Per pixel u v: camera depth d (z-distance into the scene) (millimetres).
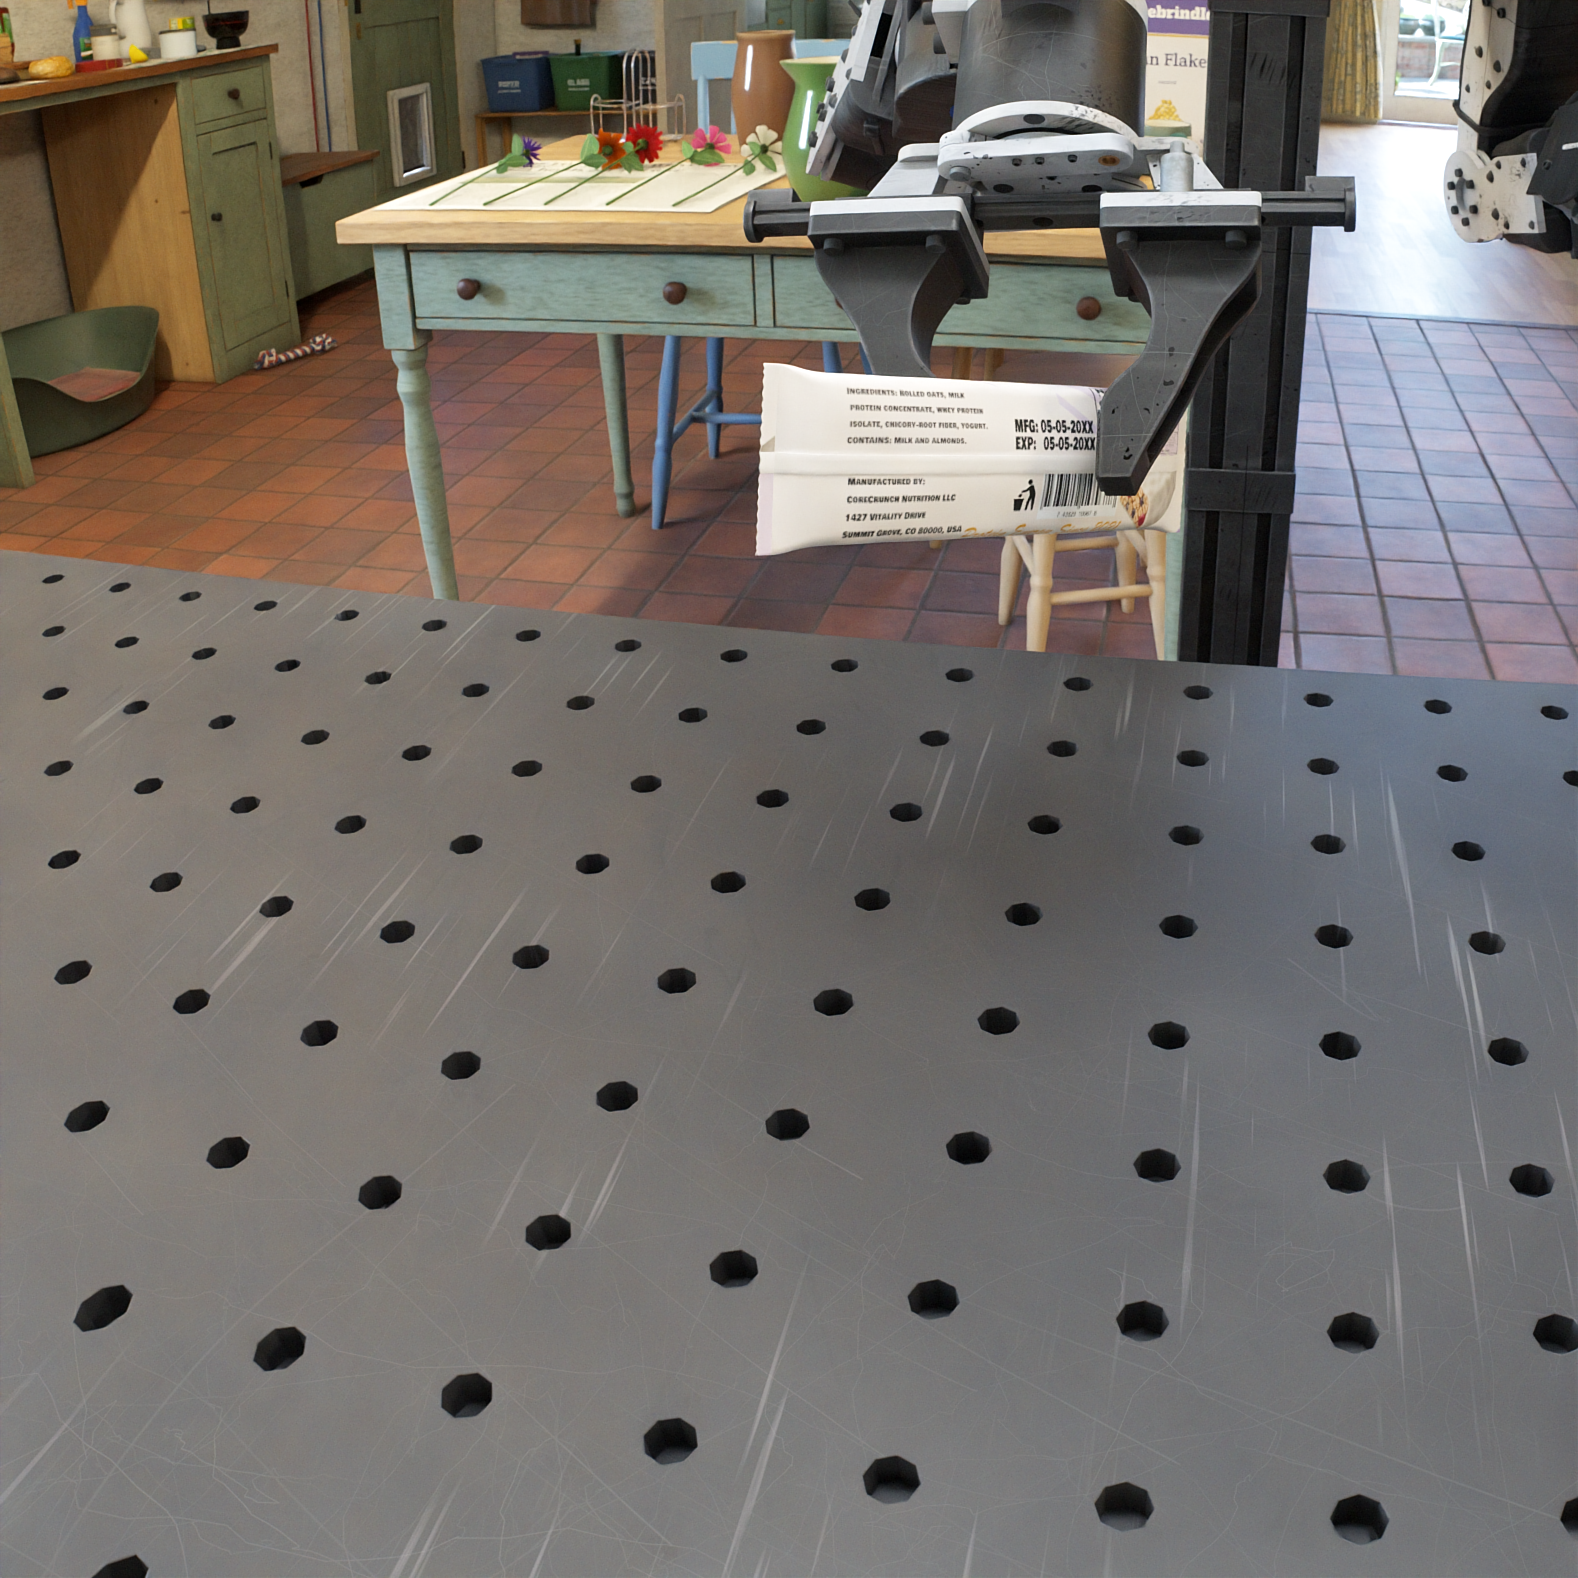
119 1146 317
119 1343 266
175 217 3285
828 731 555
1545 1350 297
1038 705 582
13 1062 339
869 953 432
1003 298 1777
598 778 513
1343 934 455
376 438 3090
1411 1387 289
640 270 1788
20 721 506
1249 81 726
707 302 1800
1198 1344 301
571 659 597
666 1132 354
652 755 531
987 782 527
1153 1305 313
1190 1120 372
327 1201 313
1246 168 743
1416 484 3051
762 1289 308
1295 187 746
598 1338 288
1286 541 824
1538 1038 404
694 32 5307
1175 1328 306
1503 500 2983
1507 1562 245
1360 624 2419
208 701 538
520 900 441
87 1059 344
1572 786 535
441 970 404
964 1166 352
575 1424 265
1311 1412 283
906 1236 329
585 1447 260
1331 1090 384
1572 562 2692
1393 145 8330
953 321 1792
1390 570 2630
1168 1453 272
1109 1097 379
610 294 1803
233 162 3412
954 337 1800
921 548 2644
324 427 3149
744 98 2196
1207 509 816
